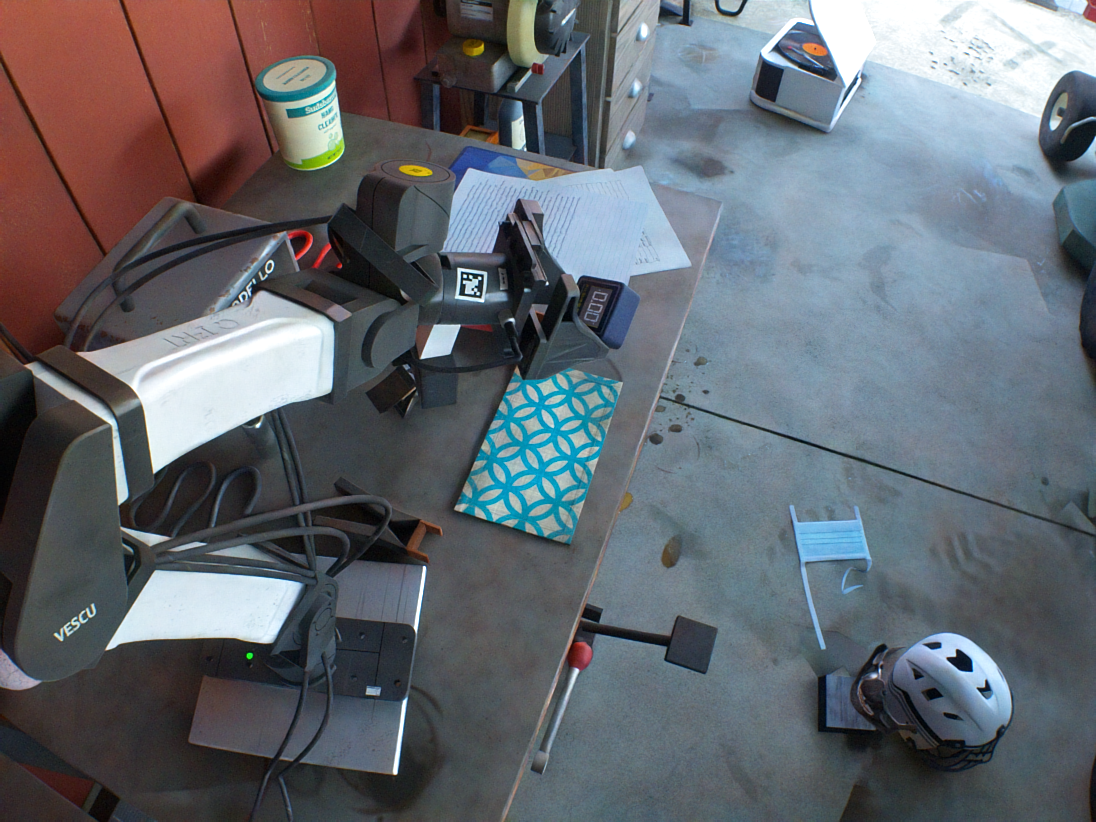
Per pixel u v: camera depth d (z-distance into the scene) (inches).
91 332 15.06
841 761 50.49
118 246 28.27
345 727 22.62
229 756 22.09
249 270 27.75
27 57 27.49
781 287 80.20
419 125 69.49
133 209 37.94
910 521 63.03
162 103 37.19
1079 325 78.43
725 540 61.59
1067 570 60.01
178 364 12.43
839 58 91.90
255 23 42.10
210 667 23.10
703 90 105.09
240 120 44.37
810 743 51.37
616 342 23.86
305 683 21.22
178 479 28.02
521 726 23.36
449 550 27.12
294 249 36.62
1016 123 107.41
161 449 12.32
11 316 31.67
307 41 48.00
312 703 23.02
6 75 27.15
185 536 12.76
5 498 10.89
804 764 50.42
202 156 42.11
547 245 37.00
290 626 18.81
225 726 22.30
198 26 37.50
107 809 38.46
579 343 22.96
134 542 12.04
